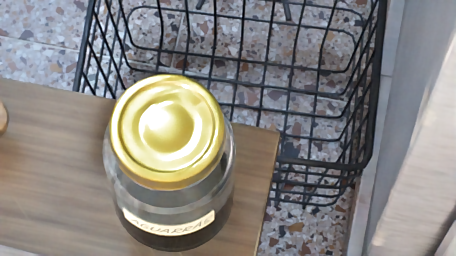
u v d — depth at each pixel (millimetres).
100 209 788
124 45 1451
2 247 761
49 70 1490
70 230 783
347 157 1455
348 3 1520
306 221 1429
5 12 1515
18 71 1489
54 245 780
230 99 1478
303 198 1435
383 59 1393
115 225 785
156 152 676
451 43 794
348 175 1350
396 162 1069
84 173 796
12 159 799
